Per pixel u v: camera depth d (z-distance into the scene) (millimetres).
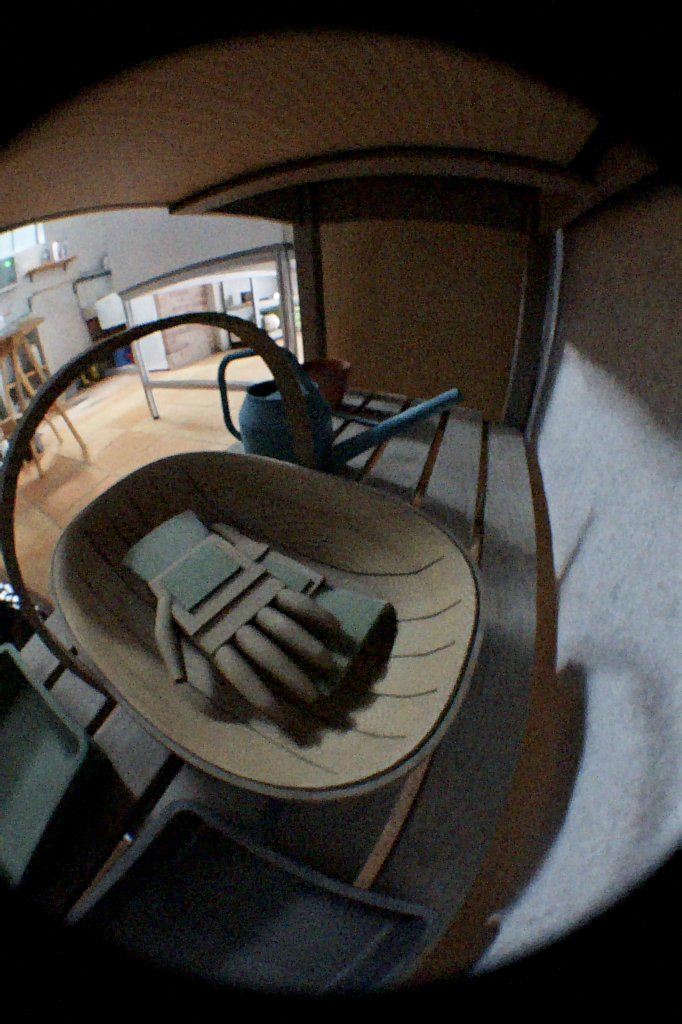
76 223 1647
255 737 188
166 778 378
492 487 449
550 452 468
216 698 227
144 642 263
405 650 234
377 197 425
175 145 110
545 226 284
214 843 140
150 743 205
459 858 122
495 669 247
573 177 100
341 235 578
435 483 462
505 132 81
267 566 303
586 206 140
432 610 241
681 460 120
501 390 671
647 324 147
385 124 111
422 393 774
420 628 240
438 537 248
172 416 1532
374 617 260
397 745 141
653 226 80
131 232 812
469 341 634
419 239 520
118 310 2125
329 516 325
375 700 208
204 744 149
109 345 112
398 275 600
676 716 67
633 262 140
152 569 282
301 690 198
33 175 56
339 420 635
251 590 258
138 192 181
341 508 314
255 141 136
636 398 186
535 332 469
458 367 688
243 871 123
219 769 124
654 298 124
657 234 80
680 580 107
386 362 762
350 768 136
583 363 323
